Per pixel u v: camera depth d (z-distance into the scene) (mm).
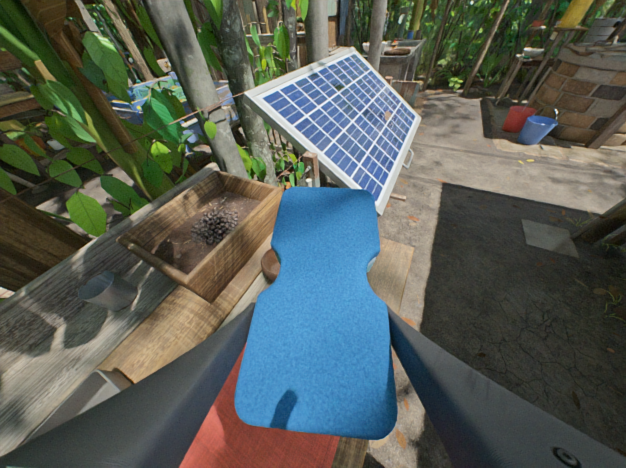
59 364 352
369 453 767
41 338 380
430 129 2664
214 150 869
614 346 940
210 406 67
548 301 1100
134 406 50
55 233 515
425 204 1691
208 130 740
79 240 572
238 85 897
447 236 1449
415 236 1468
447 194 1759
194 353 71
